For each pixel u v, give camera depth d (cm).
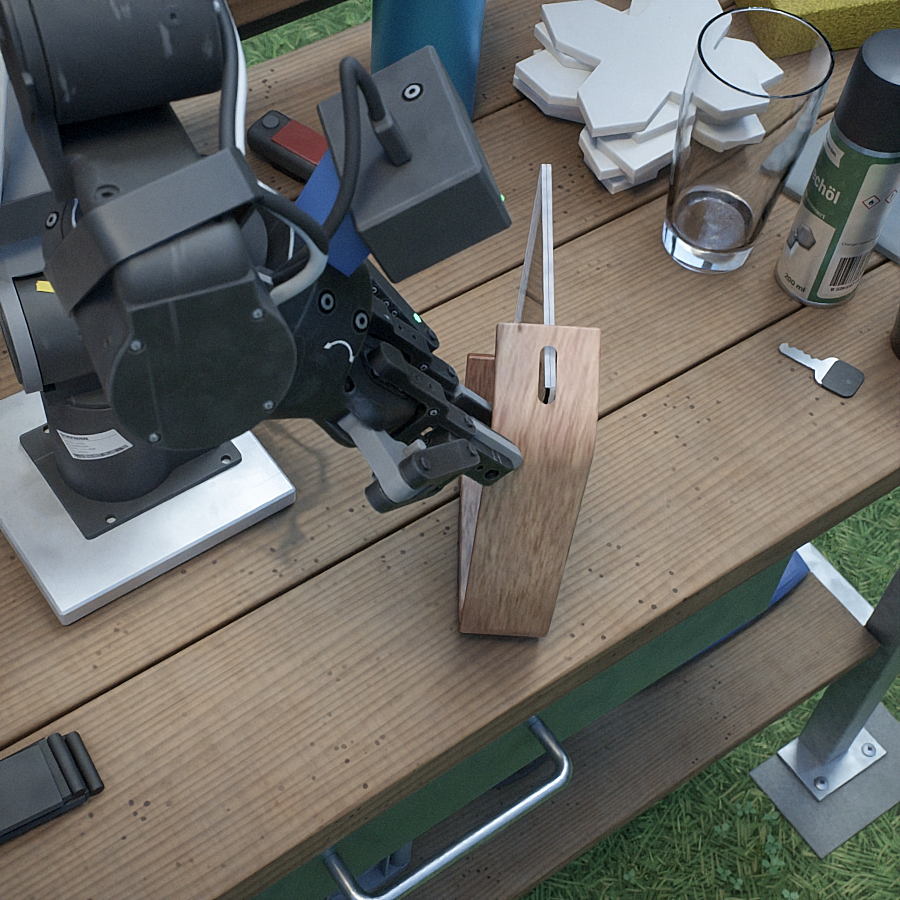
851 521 183.8
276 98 103.4
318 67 105.5
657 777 134.3
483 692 78.1
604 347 92.4
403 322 60.8
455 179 48.7
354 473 85.6
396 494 55.5
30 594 79.6
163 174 45.1
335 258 52.8
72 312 47.4
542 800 84.8
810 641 143.6
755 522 85.6
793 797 161.8
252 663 78.1
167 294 43.1
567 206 99.3
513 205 99.0
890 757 165.4
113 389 44.4
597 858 156.7
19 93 45.4
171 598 80.1
